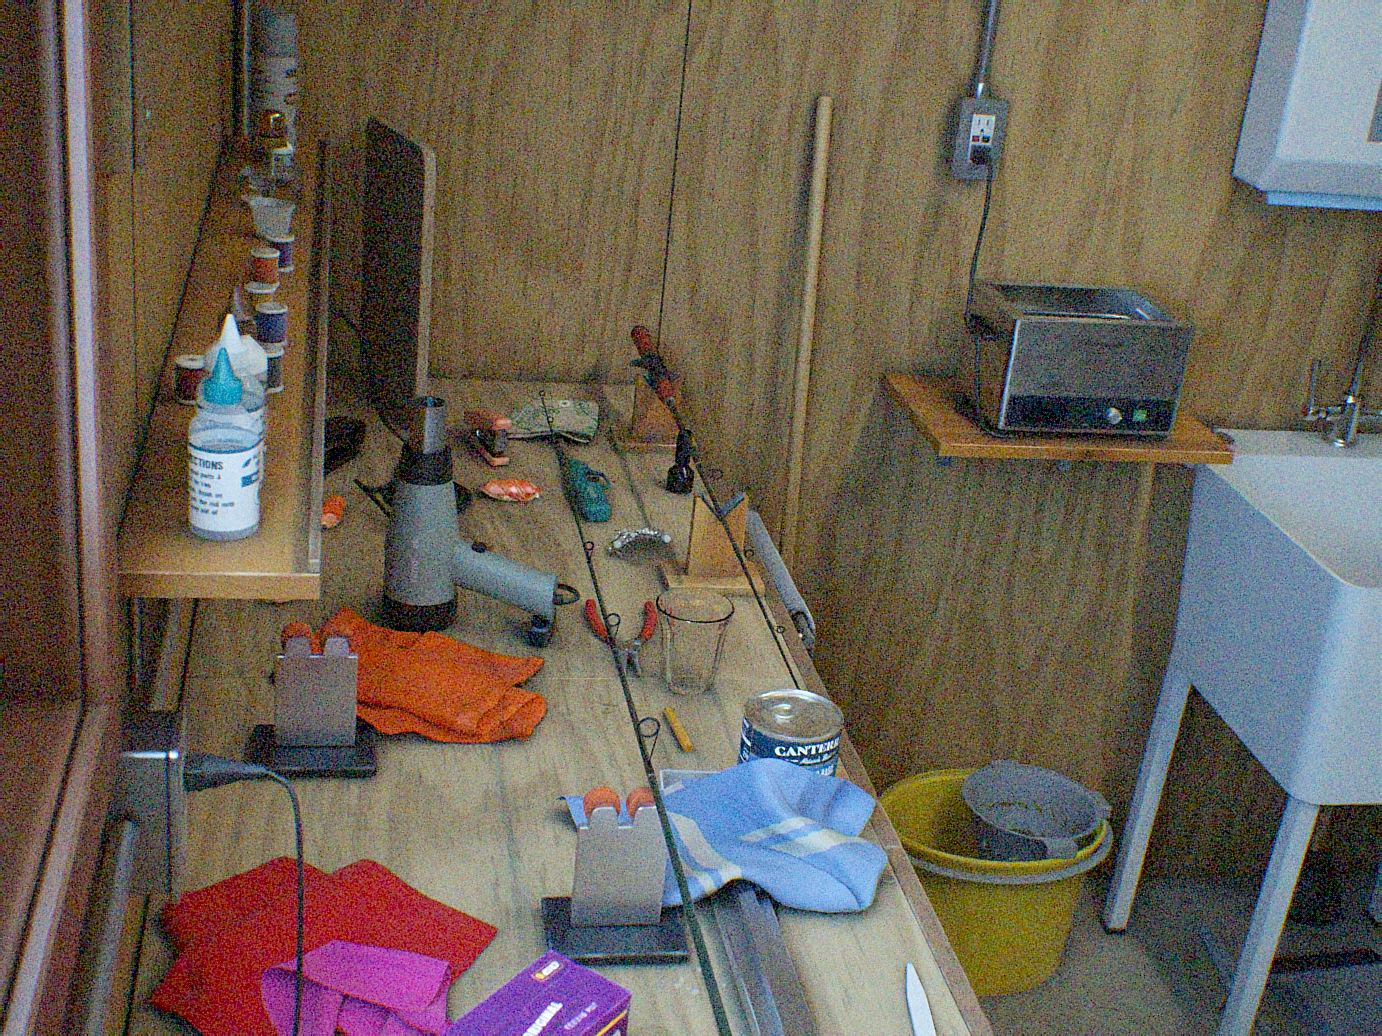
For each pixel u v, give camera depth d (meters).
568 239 2.623
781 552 2.752
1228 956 2.966
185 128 1.674
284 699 1.637
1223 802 3.230
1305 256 2.832
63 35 0.901
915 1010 1.406
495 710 1.756
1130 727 3.131
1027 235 2.740
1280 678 2.549
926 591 2.956
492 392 2.623
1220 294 2.833
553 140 2.563
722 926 1.471
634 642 1.928
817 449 2.822
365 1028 1.315
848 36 2.575
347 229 2.563
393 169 2.404
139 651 1.298
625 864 1.433
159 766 1.140
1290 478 2.842
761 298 2.708
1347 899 3.268
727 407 2.769
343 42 2.462
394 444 2.400
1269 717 2.584
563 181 2.588
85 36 0.903
